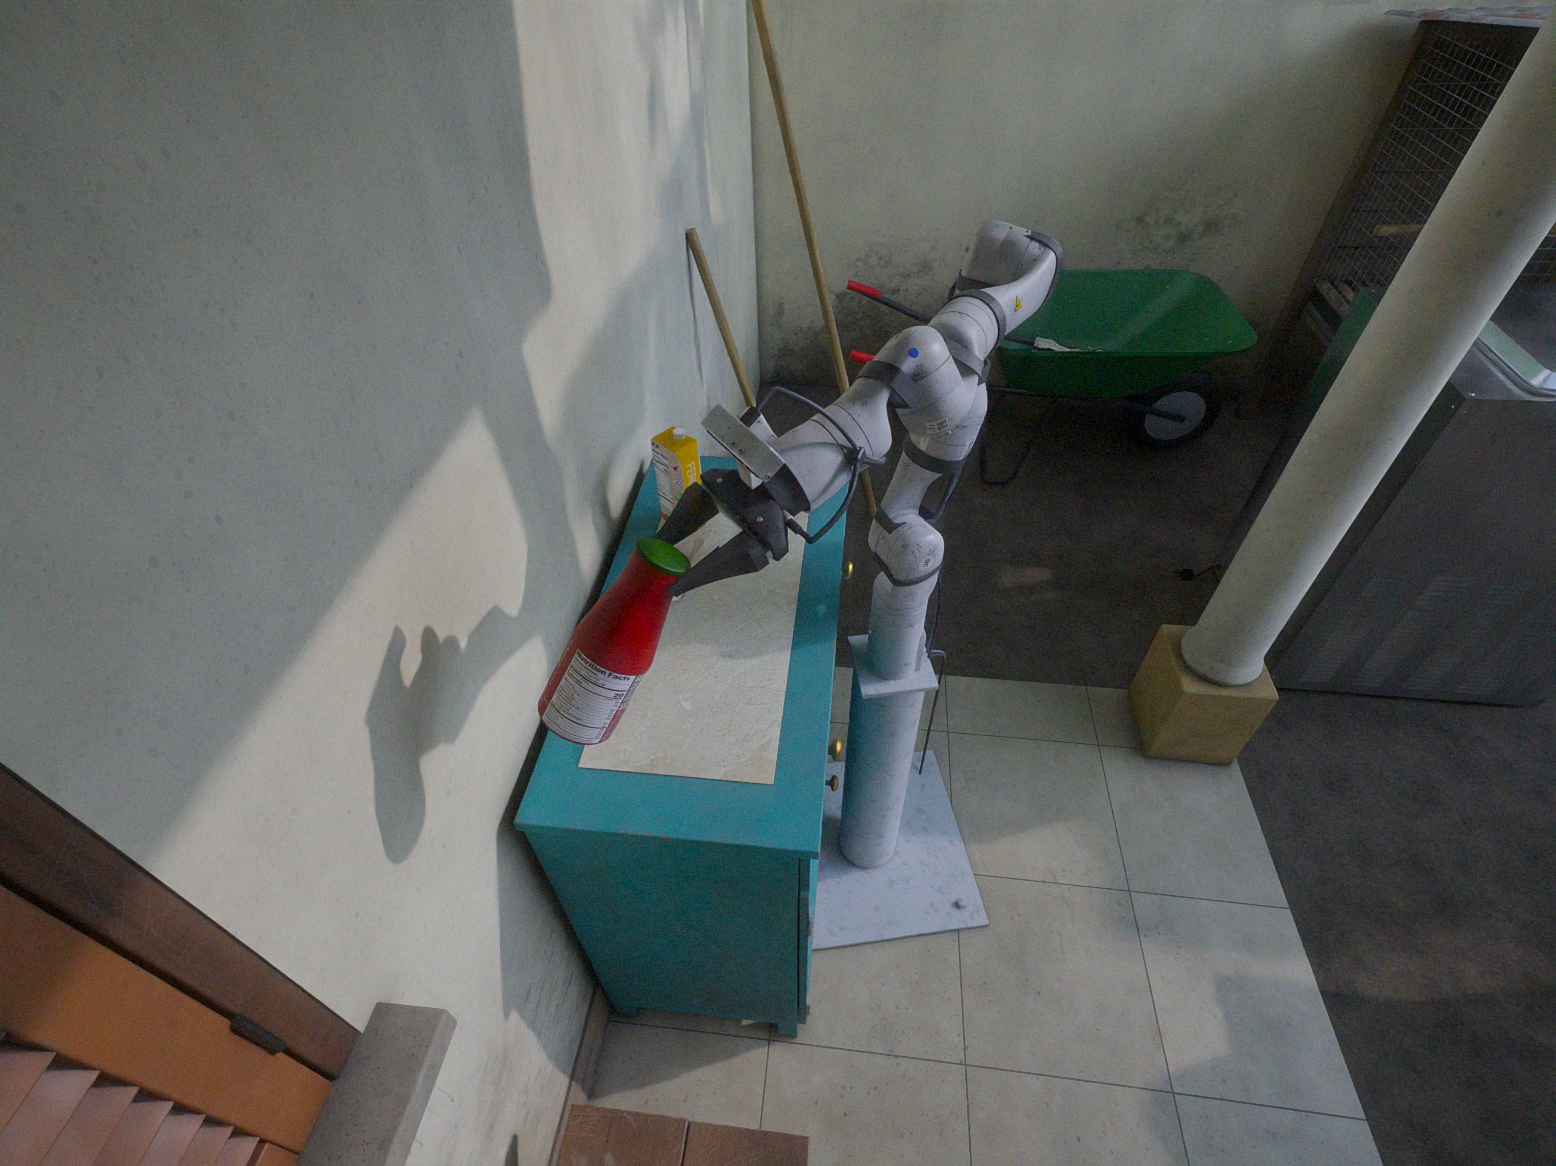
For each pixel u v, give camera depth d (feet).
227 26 1.798
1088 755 6.864
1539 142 3.540
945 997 5.512
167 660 1.738
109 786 1.626
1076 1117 5.016
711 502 2.444
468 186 2.870
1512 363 5.327
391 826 2.648
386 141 2.383
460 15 2.754
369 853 2.535
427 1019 2.602
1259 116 8.441
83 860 1.592
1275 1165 4.843
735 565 2.269
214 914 1.924
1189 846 6.267
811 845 3.333
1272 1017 5.405
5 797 1.438
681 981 4.794
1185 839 6.308
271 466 2.000
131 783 1.675
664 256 5.629
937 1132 4.969
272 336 1.977
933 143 8.941
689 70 6.011
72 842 1.567
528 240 3.393
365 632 2.430
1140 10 7.922
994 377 10.900
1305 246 9.294
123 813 1.662
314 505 2.165
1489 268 3.882
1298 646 6.891
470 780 3.190
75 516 1.518
